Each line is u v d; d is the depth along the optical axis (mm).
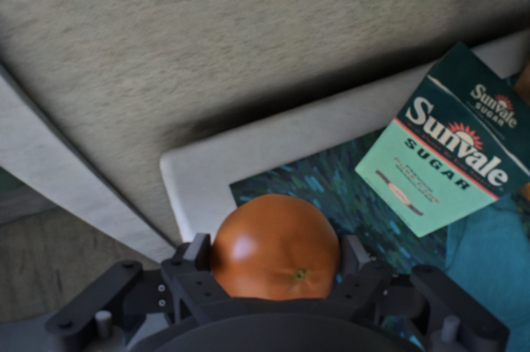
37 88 283
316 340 65
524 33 485
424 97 245
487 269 340
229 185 372
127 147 424
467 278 335
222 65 358
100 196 475
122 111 359
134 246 772
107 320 110
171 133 435
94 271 1092
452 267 336
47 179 383
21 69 259
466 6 437
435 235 358
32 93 285
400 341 101
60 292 1053
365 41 420
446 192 279
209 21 299
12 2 209
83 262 1101
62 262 1094
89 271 1091
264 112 479
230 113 447
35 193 1010
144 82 334
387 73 520
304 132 403
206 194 370
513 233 349
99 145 396
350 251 174
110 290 128
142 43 291
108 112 351
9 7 211
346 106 418
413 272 146
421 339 132
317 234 180
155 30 284
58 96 302
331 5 340
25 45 242
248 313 105
